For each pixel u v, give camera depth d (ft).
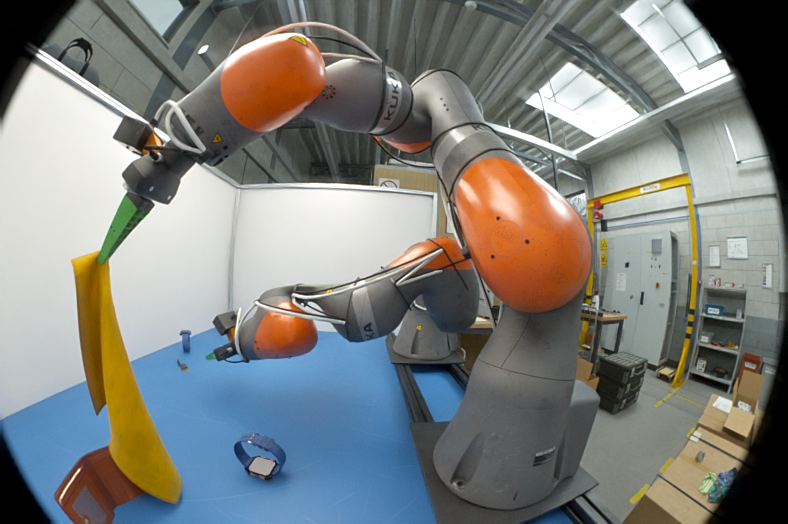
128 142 0.467
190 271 2.918
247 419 1.460
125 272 1.665
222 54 4.580
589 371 3.904
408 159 18.492
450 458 0.948
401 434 1.532
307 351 1.591
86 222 1.055
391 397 2.098
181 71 3.229
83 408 0.678
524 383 0.805
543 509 0.589
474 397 0.980
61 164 0.589
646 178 7.569
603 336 10.742
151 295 2.106
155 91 2.843
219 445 1.096
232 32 4.425
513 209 0.724
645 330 6.991
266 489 0.867
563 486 0.684
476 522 0.622
